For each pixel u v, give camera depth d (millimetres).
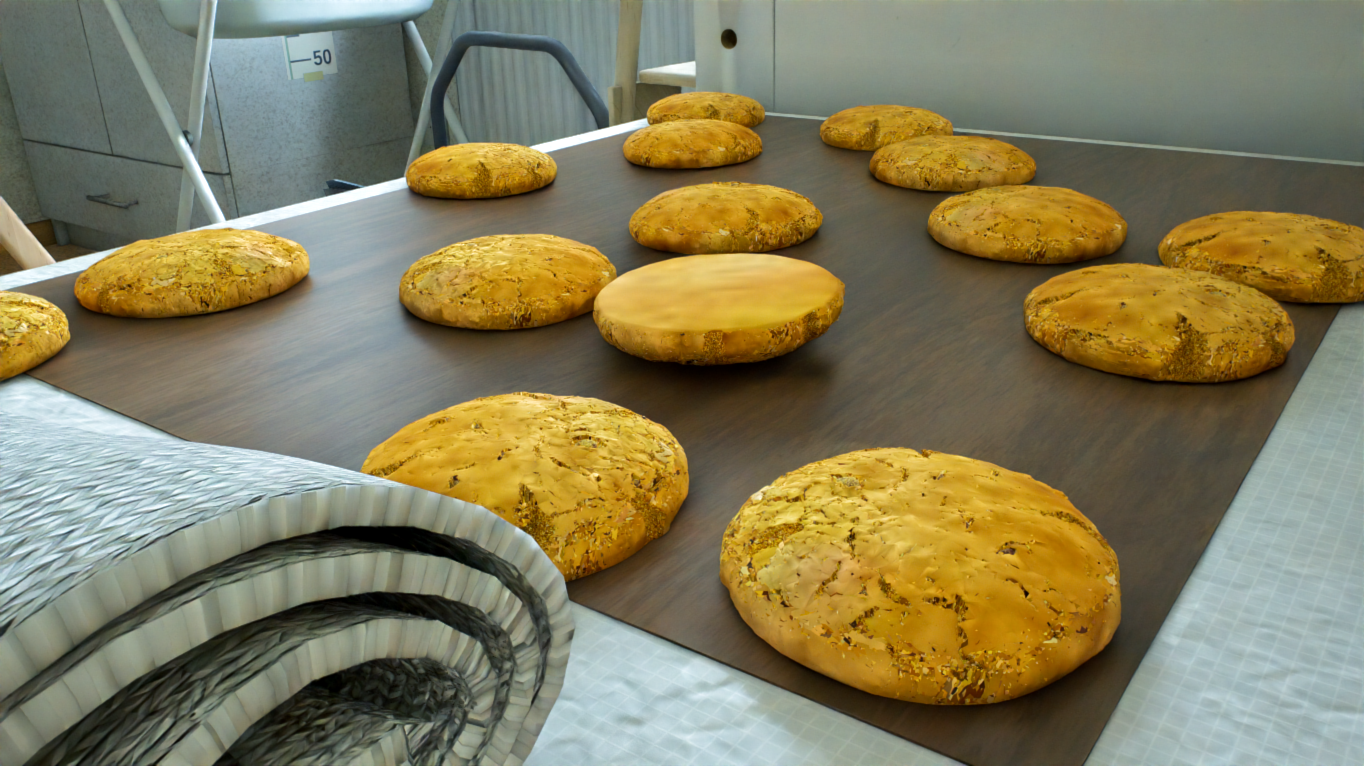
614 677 216
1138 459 293
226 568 127
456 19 2384
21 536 120
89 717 127
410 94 2697
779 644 217
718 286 378
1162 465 290
